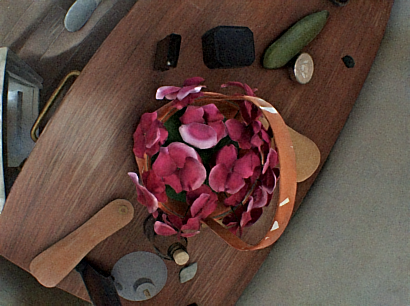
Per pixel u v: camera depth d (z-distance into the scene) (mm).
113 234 386
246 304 475
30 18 982
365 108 502
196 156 244
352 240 392
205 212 272
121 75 357
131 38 353
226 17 397
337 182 472
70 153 348
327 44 476
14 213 328
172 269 429
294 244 473
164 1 360
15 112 828
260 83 435
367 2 509
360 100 522
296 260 451
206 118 255
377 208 386
